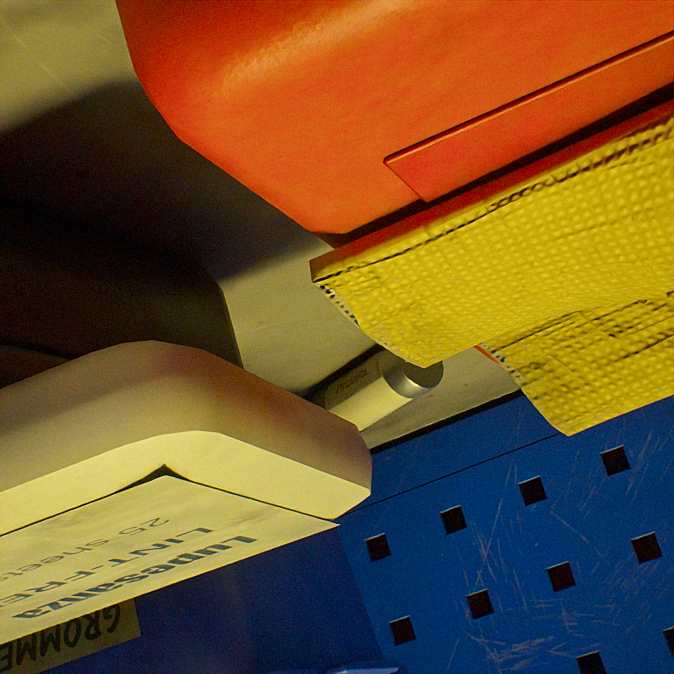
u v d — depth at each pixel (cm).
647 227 23.3
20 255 31.5
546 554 60.1
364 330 26.0
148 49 19.0
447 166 22.6
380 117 20.6
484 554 61.3
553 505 60.3
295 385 52.5
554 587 64.4
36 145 30.9
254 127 19.8
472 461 62.3
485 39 19.3
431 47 19.1
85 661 46.5
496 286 25.2
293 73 18.7
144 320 34.7
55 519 28.0
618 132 22.3
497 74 20.3
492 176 23.4
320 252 41.0
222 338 37.6
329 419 34.1
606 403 30.1
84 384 26.9
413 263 24.3
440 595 61.9
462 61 19.7
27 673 47.3
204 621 45.2
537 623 59.8
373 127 20.8
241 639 45.2
